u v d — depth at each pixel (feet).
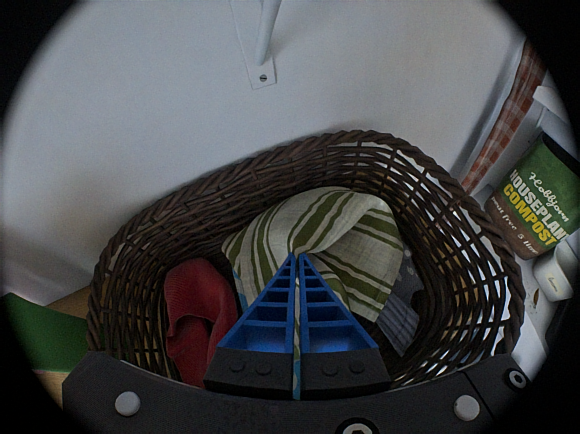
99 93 0.263
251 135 0.532
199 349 0.458
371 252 0.508
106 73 0.243
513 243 0.871
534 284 0.694
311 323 0.194
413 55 0.463
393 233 0.495
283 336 0.193
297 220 0.475
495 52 0.487
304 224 0.455
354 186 0.700
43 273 0.479
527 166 0.658
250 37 0.316
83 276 0.631
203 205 0.575
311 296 0.265
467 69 0.558
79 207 0.418
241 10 0.262
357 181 0.793
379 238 0.508
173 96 0.360
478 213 0.342
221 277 0.569
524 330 0.938
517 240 0.831
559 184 0.444
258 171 0.583
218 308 0.526
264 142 0.568
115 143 0.365
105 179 0.414
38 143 0.231
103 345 0.393
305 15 0.314
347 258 0.523
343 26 0.354
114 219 0.521
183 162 0.504
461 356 0.257
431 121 0.777
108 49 0.211
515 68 0.588
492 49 0.470
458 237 0.413
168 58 0.291
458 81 0.608
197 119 0.430
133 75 0.280
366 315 0.431
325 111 0.556
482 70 0.580
